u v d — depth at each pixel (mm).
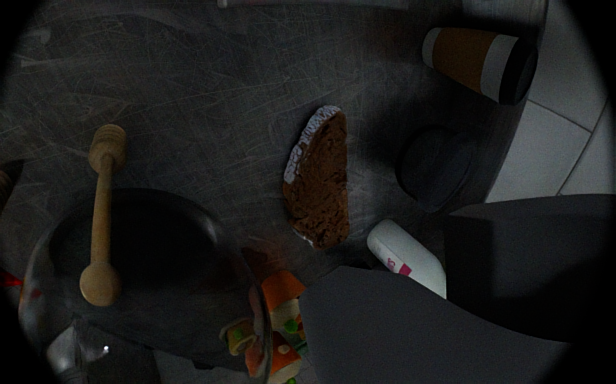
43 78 86
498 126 271
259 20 138
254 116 173
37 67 82
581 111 178
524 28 181
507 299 59
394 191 359
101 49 99
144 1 99
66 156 113
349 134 238
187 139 154
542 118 228
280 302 258
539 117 231
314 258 330
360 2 150
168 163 155
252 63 151
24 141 93
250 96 163
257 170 200
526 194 294
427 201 269
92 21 89
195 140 158
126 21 99
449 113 333
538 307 50
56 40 82
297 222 240
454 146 245
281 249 276
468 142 251
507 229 56
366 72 208
